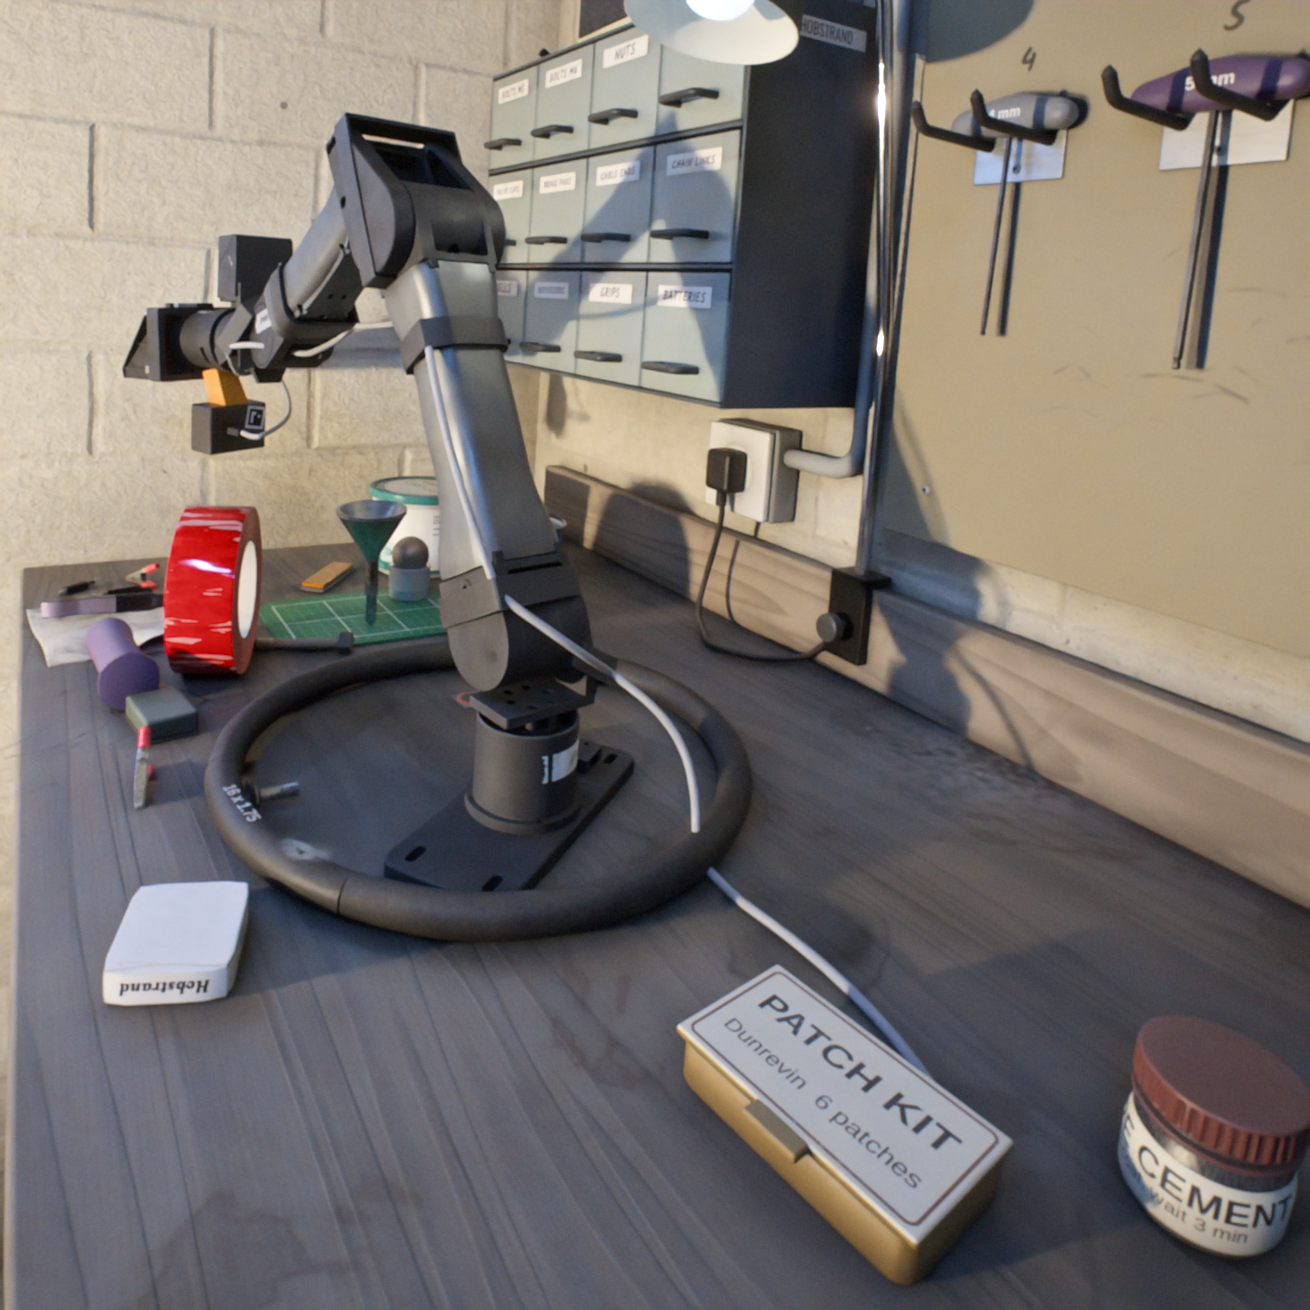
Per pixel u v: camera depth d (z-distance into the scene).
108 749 0.604
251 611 0.767
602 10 0.962
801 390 0.770
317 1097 0.352
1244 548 0.519
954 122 0.661
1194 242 0.523
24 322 0.997
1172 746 0.559
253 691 0.704
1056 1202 0.323
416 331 0.570
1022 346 0.640
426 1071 0.367
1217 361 0.531
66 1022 0.380
